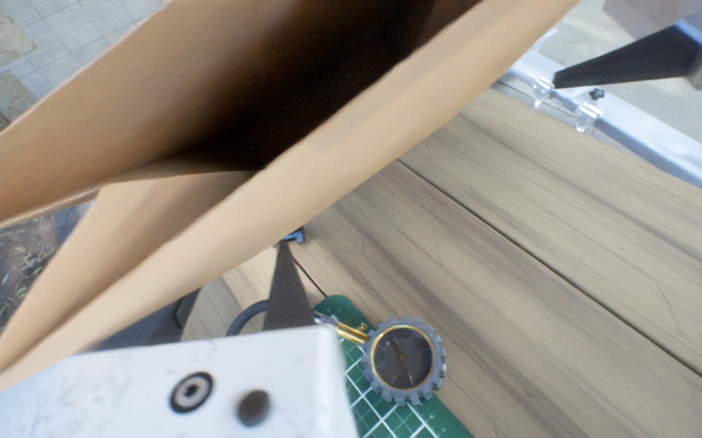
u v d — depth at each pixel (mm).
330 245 428
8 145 50
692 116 1450
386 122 75
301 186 78
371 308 378
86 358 77
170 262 61
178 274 76
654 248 367
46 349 57
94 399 69
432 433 306
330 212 454
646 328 328
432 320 361
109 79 52
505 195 428
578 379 314
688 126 1426
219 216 55
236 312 398
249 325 388
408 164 478
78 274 62
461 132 495
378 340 329
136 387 69
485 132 488
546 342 335
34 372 69
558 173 434
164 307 120
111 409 66
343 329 347
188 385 68
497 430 303
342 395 82
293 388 65
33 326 60
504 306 358
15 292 1481
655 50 149
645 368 311
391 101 61
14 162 58
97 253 63
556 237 389
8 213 83
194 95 99
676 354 314
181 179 77
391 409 321
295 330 75
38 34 2004
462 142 484
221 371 70
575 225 394
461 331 351
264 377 67
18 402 70
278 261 135
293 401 63
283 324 105
